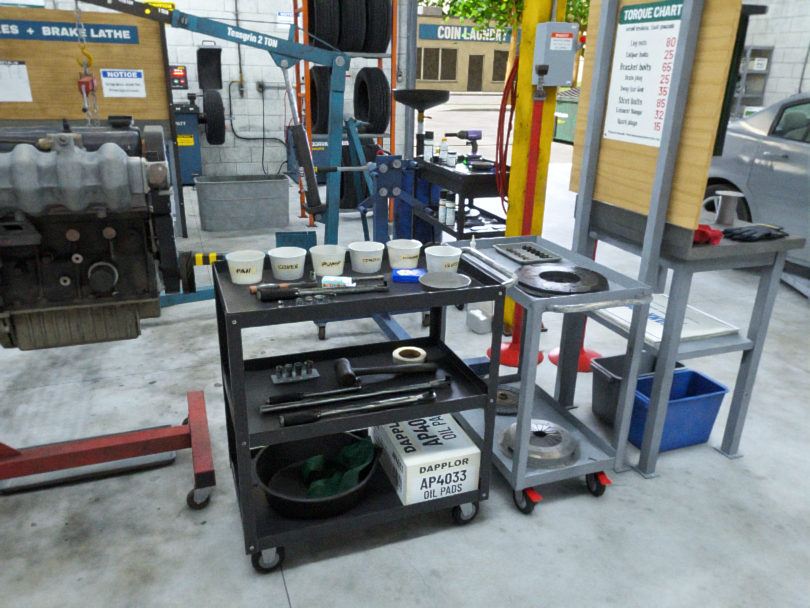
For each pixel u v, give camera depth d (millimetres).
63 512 2122
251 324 1553
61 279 1872
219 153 8326
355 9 5350
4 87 4664
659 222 2086
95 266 1879
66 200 1643
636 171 2197
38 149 1745
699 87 1906
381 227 3292
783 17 9192
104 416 2695
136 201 1873
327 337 3531
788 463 2494
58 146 1618
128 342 3406
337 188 4084
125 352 3288
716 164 4946
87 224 1898
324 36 5367
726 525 2142
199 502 2126
